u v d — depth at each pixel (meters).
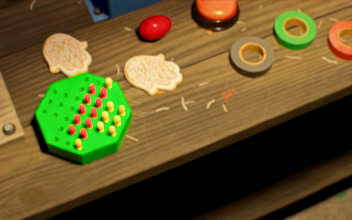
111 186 1.042
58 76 1.134
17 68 1.141
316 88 1.133
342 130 1.782
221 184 1.692
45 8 1.212
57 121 1.045
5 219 0.996
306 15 1.192
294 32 1.195
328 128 1.784
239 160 1.729
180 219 1.640
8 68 1.140
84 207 1.637
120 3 1.173
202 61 1.157
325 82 1.140
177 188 1.683
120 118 1.050
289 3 1.231
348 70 1.155
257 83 1.135
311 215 1.865
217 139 1.078
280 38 1.164
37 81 1.128
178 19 1.204
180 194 1.675
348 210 1.874
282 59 1.163
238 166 1.719
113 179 1.036
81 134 1.017
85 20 1.198
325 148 1.752
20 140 1.061
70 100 1.065
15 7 1.212
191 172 1.708
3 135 1.051
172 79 1.122
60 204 1.014
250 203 1.666
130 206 1.655
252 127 1.096
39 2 1.219
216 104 1.112
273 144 1.755
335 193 1.902
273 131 1.776
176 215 1.645
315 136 1.770
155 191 1.678
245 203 1.666
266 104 1.114
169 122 1.092
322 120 1.797
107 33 1.184
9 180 1.030
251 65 1.131
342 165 1.727
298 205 1.881
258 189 1.687
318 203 1.885
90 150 1.020
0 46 1.165
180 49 1.169
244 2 1.229
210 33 1.188
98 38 1.178
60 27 1.189
